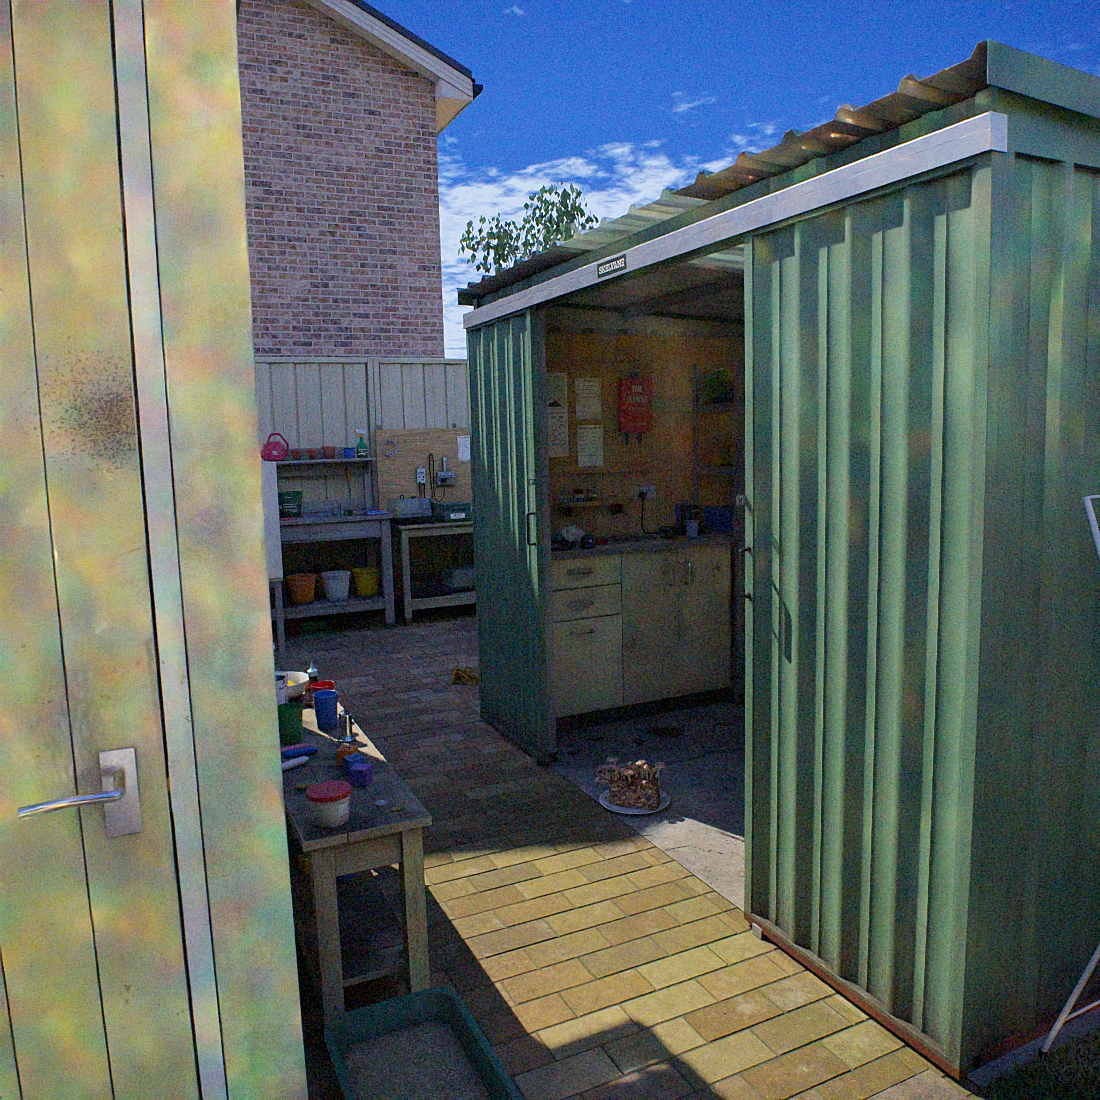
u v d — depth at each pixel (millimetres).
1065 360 1840
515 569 4013
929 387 1868
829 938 2281
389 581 6732
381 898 2478
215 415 1184
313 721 2806
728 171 2358
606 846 3108
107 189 1098
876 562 2044
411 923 2104
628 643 4350
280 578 4641
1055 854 2023
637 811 3372
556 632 4173
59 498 1110
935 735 1921
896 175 1862
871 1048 2035
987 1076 1924
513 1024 2167
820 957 2318
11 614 1099
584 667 4257
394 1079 1836
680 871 2912
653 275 3775
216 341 1176
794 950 2383
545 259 3503
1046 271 1815
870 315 2001
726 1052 2043
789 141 2140
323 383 7029
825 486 2173
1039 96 1686
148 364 1139
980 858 1875
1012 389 1803
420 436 7324
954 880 1881
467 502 7020
